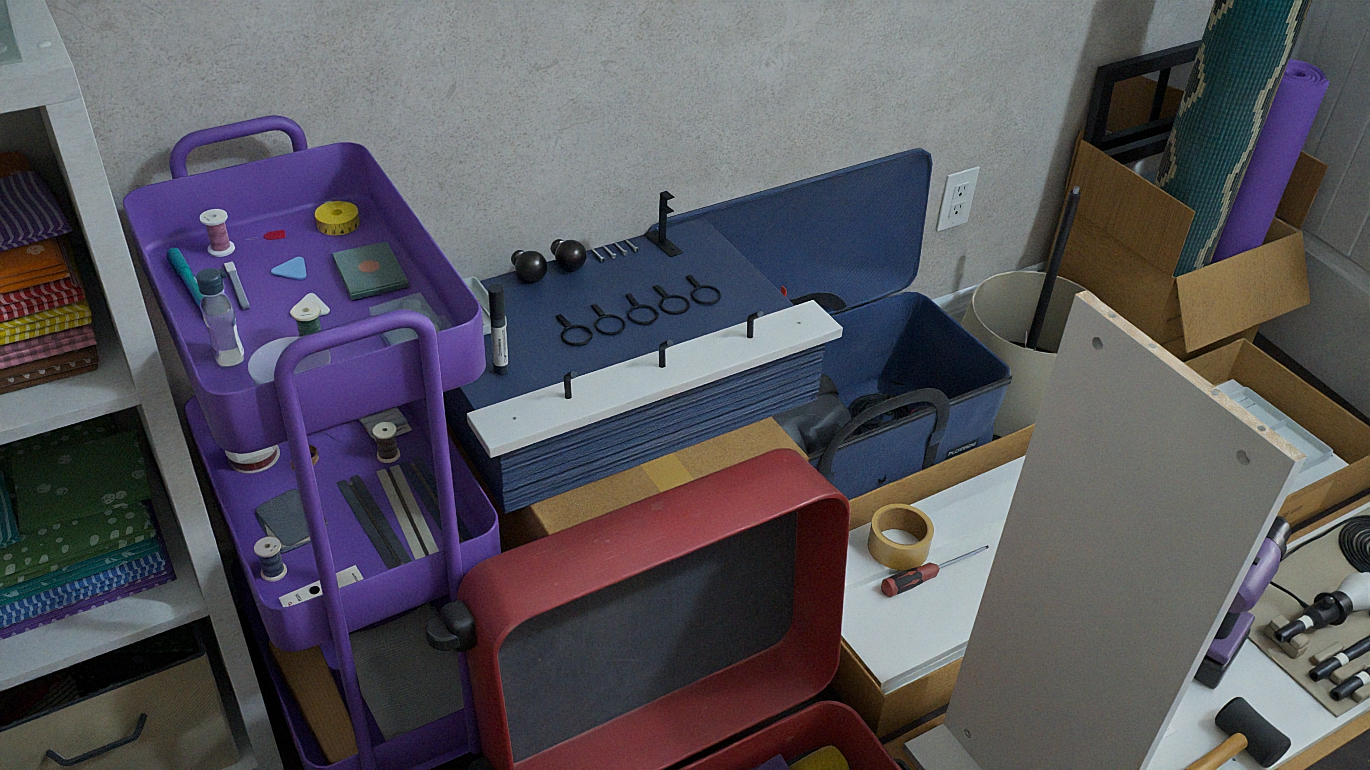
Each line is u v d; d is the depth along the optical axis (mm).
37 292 1184
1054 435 1383
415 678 1734
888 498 2054
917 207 2167
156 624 1441
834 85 1917
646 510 1480
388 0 1473
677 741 1636
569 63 1652
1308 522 2153
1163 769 1744
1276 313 2292
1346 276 2322
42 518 1391
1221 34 1959
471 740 1640
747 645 1738
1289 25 1917
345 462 1624
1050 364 2187
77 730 1494
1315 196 2344
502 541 1713
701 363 1559
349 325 1152
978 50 2033
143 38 1357
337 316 1359
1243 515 1178
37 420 1208
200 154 1468
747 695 1698
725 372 1558
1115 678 1417
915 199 2153
